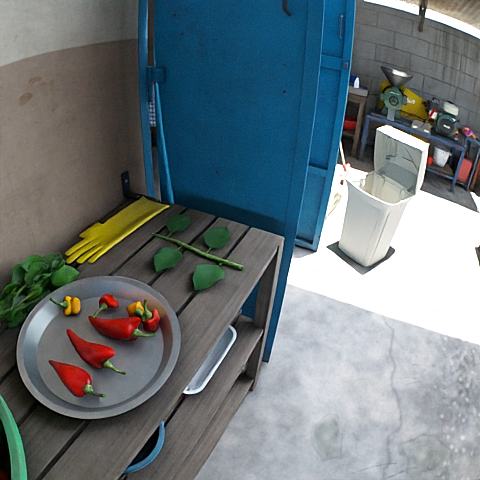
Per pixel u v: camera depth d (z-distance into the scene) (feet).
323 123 4.910
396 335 4.567
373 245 5.569
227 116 2.559
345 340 4.545
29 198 1.943
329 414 3.551
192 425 2.187
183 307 1.924
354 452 3.055
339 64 4.118
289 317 4.933
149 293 1.842
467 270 5.883
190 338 1.704
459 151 10.271
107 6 1.816
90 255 2.200
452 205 8.492
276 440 3.287
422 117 9.835
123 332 1.551
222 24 2.084
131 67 2.394
